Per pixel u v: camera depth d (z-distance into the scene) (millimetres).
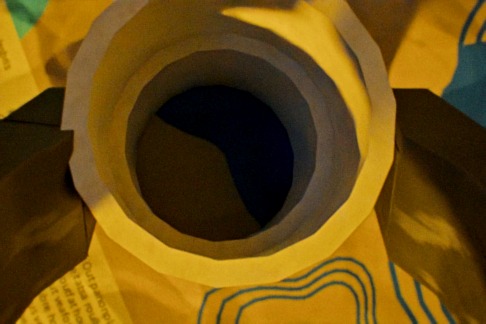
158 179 196
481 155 118
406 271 132
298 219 160
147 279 192
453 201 117
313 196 161
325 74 153
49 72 197
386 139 129
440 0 207
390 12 206
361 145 135
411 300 197
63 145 122
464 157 117
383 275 197
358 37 131
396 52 204
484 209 108
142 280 192
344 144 151
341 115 152
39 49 197
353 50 130
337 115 156
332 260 196
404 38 205
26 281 122
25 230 119
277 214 191
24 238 120
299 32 146
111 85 146
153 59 162
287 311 194
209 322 192
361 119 137
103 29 128
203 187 196
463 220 115
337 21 131
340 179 146
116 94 156
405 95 138
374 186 128
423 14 206
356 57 131
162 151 197
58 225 126
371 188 128
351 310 195
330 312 195
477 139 122
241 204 196
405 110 132
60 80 197
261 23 152
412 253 129
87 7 200
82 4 200
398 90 140
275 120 200
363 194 127
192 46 163
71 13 199
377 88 130
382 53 204
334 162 160
